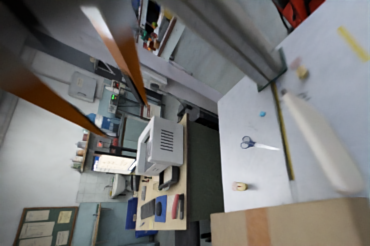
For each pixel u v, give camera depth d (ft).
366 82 1.108
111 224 9.643
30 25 0.190
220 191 3.592
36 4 0.187
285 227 0.710
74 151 9.347
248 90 2.011
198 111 3.813
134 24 0.315
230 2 1.137
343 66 1.231
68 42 1.919
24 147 8.060
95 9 0.230
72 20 0.218
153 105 12.769
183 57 11.497
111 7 0.244
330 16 1.360
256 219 0.833
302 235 0.652
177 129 3.225
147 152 3.432
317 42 1.416
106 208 9.394
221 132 2.324
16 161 7.767
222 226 1.026
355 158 1.096
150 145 2.819
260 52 1.421
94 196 9.424
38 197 7.949
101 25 0.290
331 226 0.581
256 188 1.701
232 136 2.123
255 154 1.778
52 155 8.675
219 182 3.643
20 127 8.143
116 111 10.694
